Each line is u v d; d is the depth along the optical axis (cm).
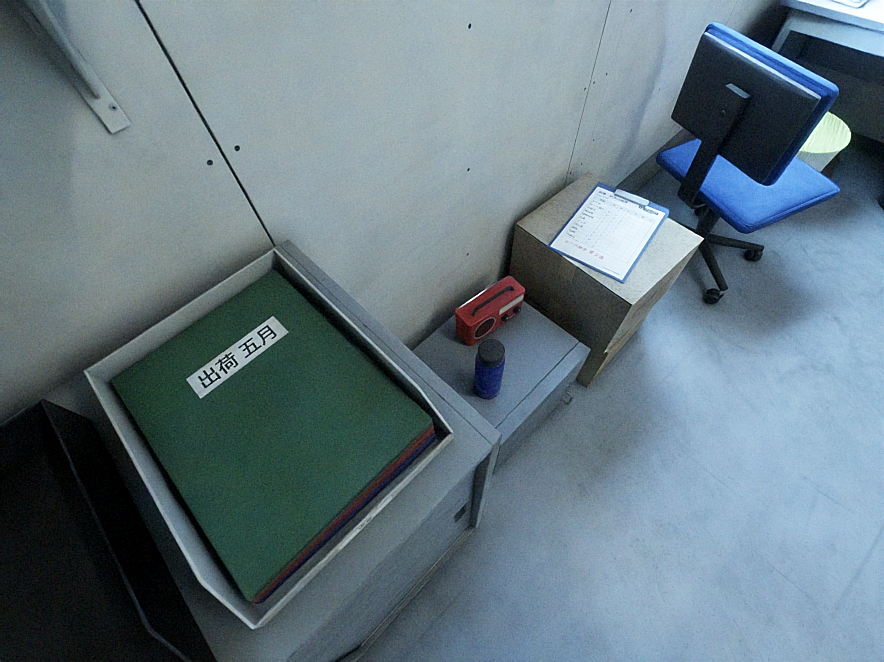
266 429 43.7
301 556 39.5
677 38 126.2
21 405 52.9
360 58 57.2
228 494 40.3
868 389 141.9
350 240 77.9
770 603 111.9
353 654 96.0
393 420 43.5
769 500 125.2
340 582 40.0
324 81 55.6
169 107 44.9
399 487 42.8
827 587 113.1
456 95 74.6
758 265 172.0
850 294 162.4
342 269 81.3
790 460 131.0
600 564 118.7
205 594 40.0
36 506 44.7
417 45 62.5
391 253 89.4
